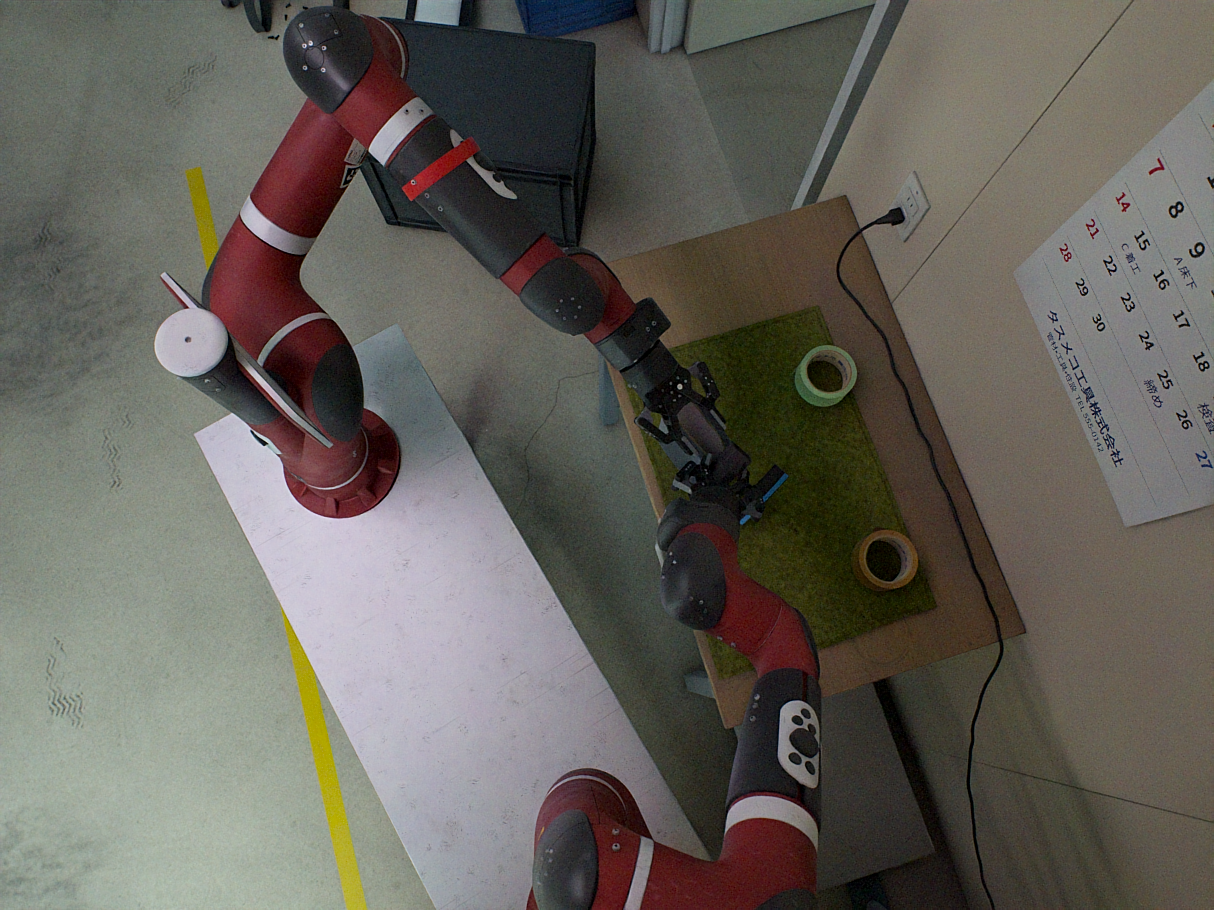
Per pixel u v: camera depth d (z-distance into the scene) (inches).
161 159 107.79
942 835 89.52
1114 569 47.93
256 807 90.39
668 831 56.85
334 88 39.09
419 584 60.61
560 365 101.40
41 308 103.29
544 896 29.50
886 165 59.78
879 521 61.11
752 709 37.78
